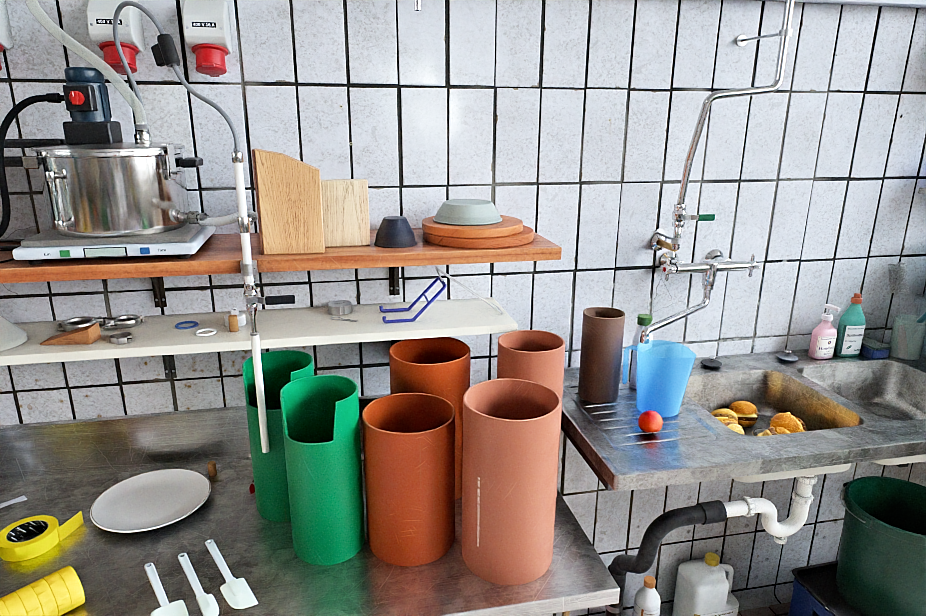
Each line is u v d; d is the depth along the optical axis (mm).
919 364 1981
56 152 1225
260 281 1675
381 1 1538
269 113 1559
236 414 1748
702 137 1812
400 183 1676
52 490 1644
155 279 1594
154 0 1441
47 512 1554
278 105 1558
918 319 1978
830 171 1929
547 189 1762
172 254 1317
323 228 1445
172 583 1322
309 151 1604
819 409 1775
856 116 1893
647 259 1888
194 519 1530
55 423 1658
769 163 1879
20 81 1435
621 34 1680
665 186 1832
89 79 1287
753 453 1455
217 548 1419
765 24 1753
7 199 1294
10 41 1392
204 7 1401
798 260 2001
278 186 1342
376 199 1673
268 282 1678
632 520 2164
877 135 1927
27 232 1525
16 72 1427
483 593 1300
